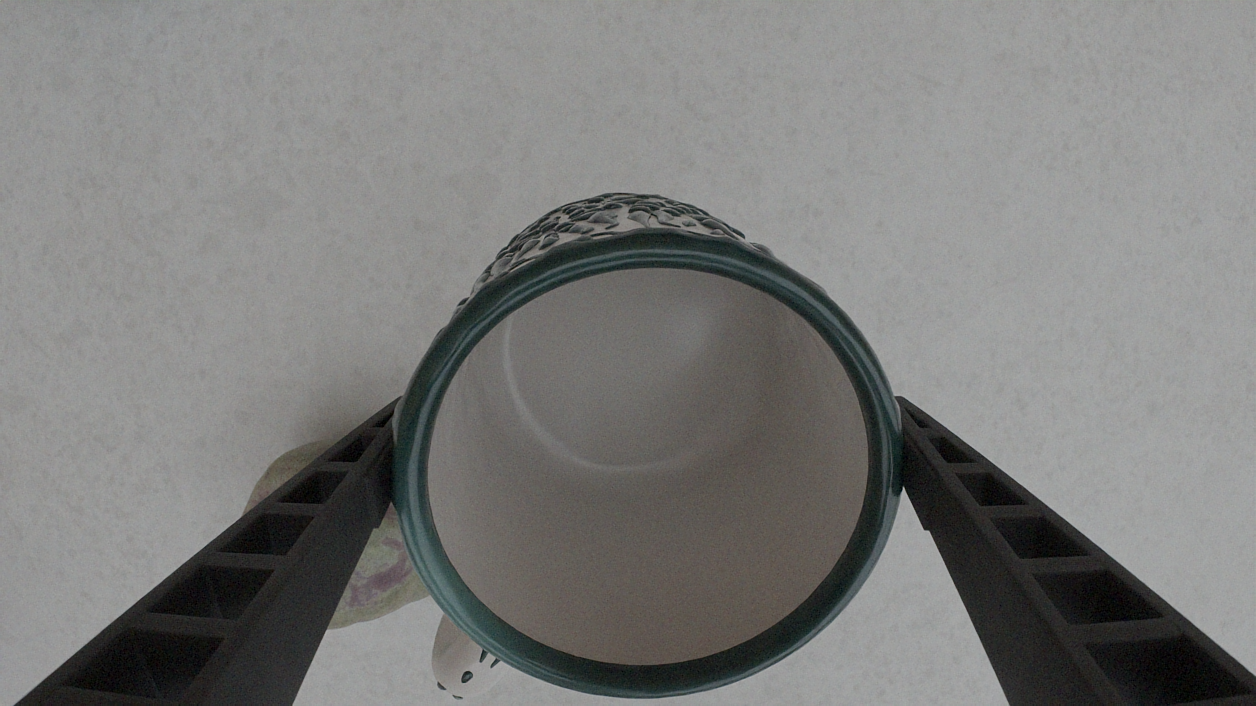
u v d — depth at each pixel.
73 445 0.307
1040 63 0.302
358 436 0.125
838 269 0.311
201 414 0.308
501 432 0.188
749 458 0.185
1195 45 0.303
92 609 0.318
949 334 0.317
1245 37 0.303
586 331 0.190
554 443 0.199
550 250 0.107
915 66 0.300
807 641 0.127
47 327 0.299
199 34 0.285
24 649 0.320
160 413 0.307
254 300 0.302
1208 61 0.304
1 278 0.295
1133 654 0.074
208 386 0.306
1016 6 0.298
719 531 0.169
